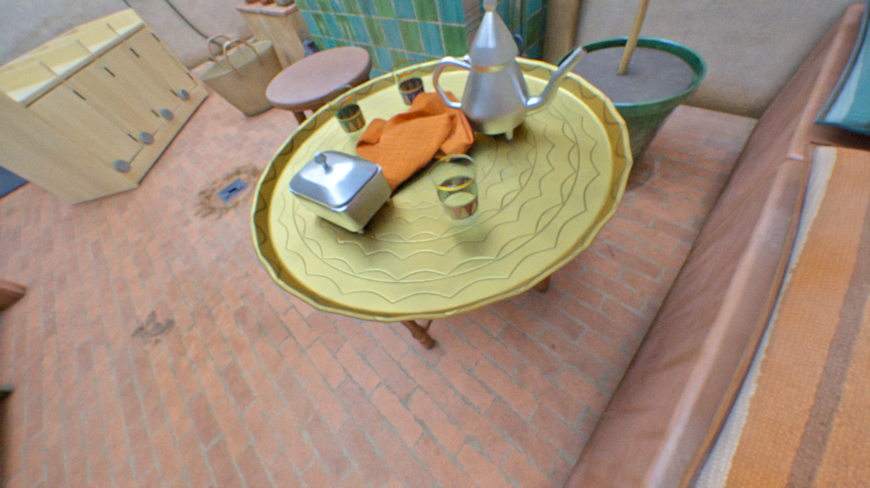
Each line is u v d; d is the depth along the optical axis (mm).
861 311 240
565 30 1036
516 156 436
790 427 217
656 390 374
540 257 330
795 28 725
